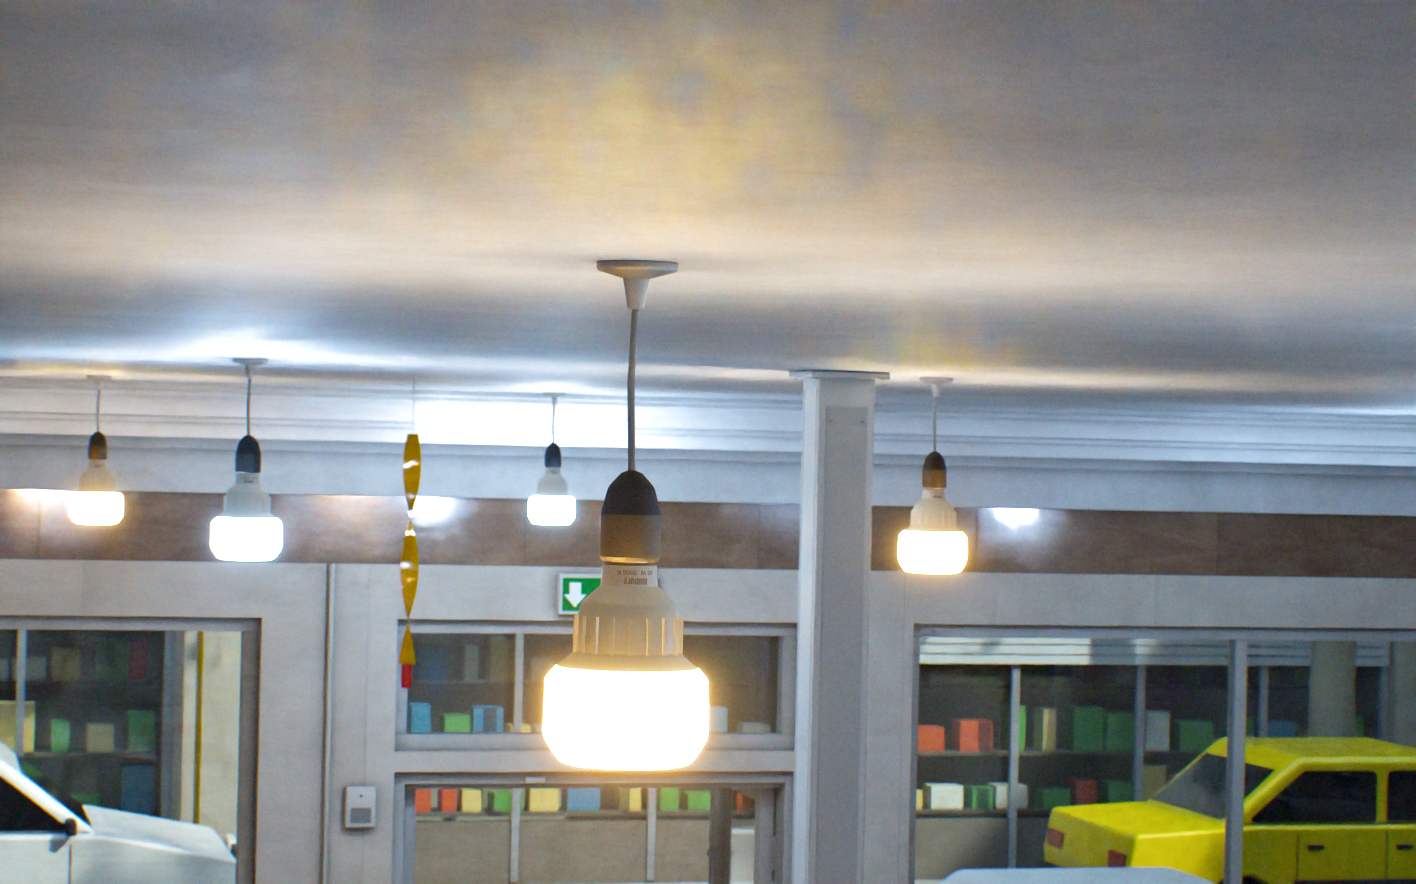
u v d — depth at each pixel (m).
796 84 1.147
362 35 1.037
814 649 5.283
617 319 3.339
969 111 1.224
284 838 9.114
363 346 4.537
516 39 1.038
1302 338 3.410
